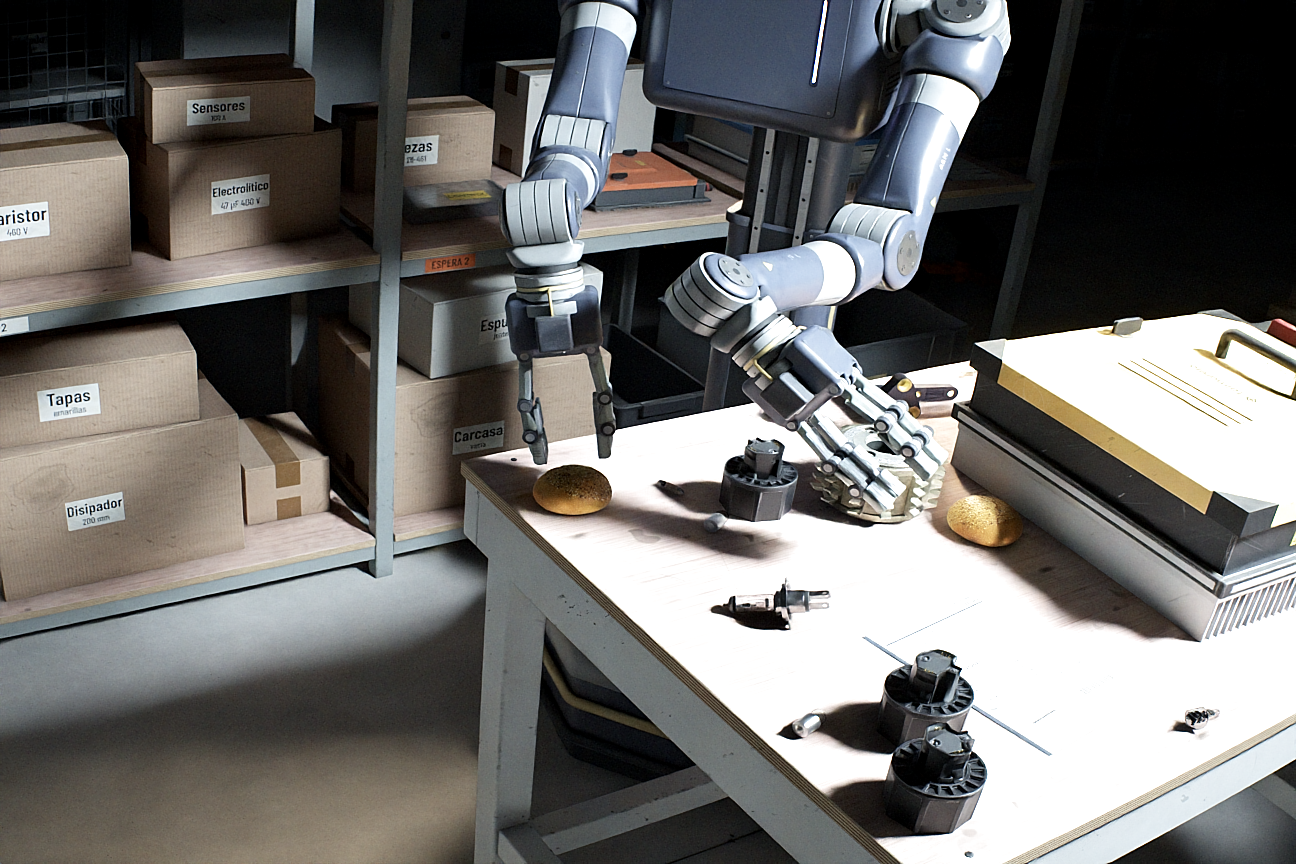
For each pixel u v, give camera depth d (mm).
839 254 1466
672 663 1220
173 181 2161
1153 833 1167
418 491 2673
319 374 2848
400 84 2189
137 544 2394
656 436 1583
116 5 3837
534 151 1607
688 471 1517
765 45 1675
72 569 2341
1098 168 5689
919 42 1596
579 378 2731
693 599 1301
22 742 2118
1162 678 1242
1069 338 1552
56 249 2120
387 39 2151
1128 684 1229
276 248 2311
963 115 1587
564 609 1377
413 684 2382
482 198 2563
